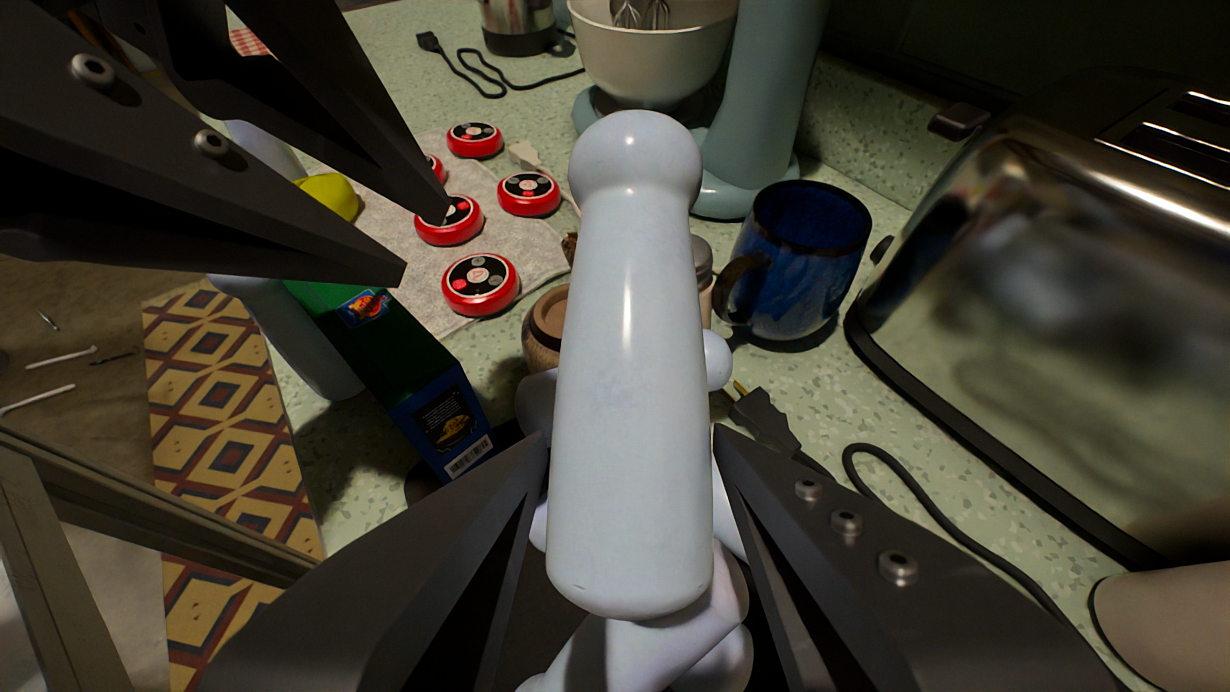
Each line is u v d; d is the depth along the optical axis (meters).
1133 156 0.210
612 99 0.562
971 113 0.296
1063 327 0.237
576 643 0.199
